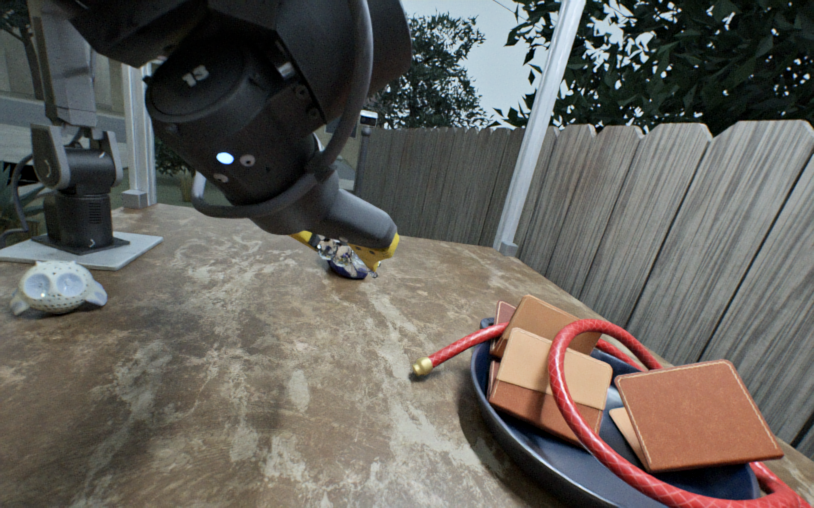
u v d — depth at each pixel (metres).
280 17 0.133
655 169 0.723
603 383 0.354
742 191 0.571
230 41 0.148
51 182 0.490
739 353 0.553
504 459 0.318
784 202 0.521
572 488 0.259
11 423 0.264
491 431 0.332
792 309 0.498
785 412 0.494
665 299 0.675
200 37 0.160
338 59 0.143
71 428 0.269
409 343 0.475
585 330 0.383
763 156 0.549
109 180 0.542
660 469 0.318
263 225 0.202
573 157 0.961
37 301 0.368
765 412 0.515
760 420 0.314
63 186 0.494
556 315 0.410
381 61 0.153
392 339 0.477
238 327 0.436
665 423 0.331
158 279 0.514
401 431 0.327
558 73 0.911
